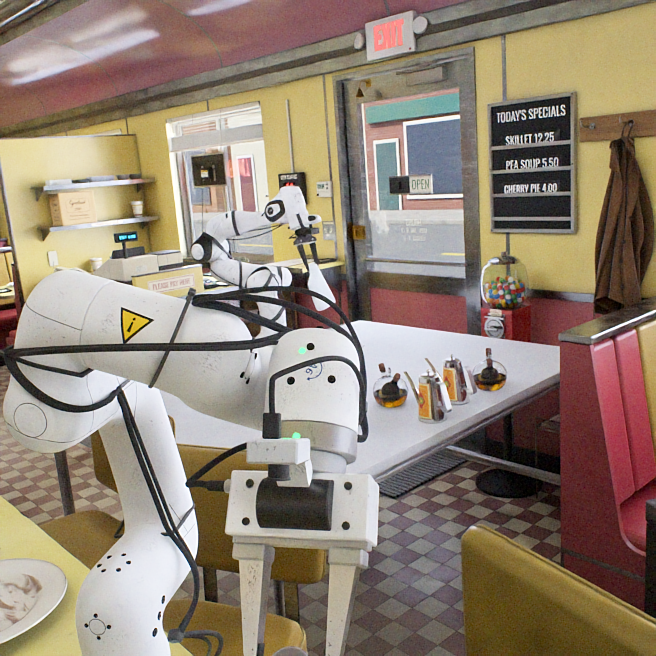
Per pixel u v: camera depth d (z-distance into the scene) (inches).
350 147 164.36
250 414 25.31
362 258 168.67
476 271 142.75
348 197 167.33
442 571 110.97
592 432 82.69
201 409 24.81
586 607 37.46
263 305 120.45
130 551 27.66
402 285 160.99
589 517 85.24
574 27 118.85
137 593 26.26
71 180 216.33
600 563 85.33
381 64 150.72
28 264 213.45
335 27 156.86
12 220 209.02
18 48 228.58
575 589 38.70
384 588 107.71
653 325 92.21
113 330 23.10
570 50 120.13
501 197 134.93
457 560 113.68
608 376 84.18
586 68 118.73
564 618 38.47
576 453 84.80
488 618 43.76
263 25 171.04
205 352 22.50
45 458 170.37
